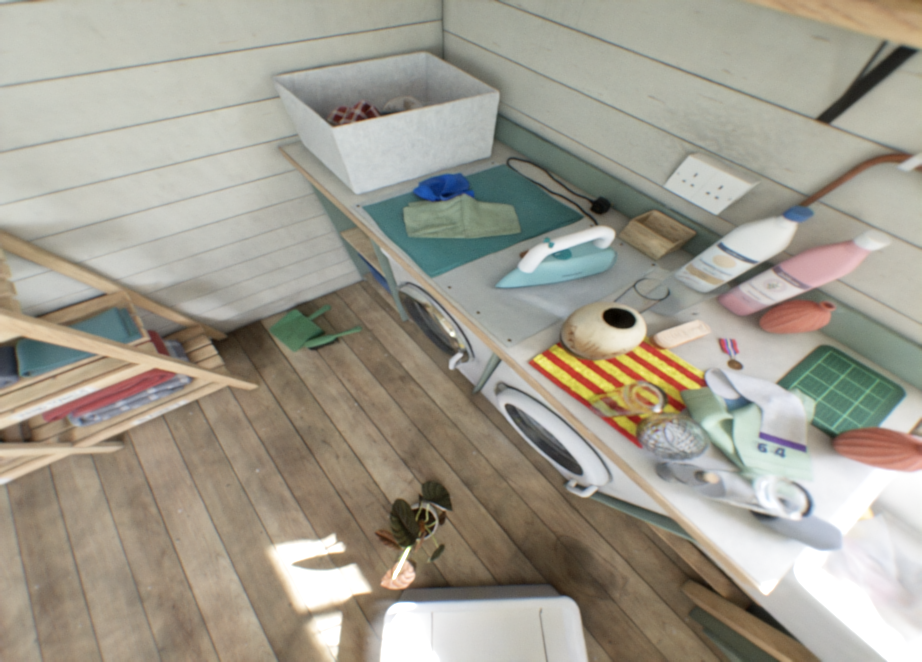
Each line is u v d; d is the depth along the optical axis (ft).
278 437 4.436
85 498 3.973
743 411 1.829
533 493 4.194
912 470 1.523
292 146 3.159
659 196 2.511
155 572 3.626
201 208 3.302
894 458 1.528
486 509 4.155
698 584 3.636
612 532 4.000
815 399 1.959
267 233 3.982
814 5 1.081
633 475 1.726
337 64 2.826
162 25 2.132
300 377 4.939
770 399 1.894
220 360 4.336
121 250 3.255
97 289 3.481
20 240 2.707
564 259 2.146
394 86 3.095
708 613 3.485
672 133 2.162
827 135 1.647
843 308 2.043
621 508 2.821
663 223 2.537
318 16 2.490
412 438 4.498
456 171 3.048
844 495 1.688
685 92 1.966
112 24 2.026
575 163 2.830
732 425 1.834
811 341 2.189
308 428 4.514
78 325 3.211
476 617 3.304
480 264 2.420
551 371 1.982
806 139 1.712
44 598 3.476
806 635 1.891
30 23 1.874
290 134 3.126
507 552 3.851
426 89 3.274
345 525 3.930
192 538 3.803
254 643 3.356
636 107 2.222
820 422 1.884
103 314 3.287
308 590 3.596
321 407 4.682
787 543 1.564
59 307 3.437
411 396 4.815
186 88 2.459
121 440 4.338
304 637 3.394
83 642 3.311
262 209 3.665
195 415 4.548
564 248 2.018
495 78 2.934
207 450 4.314
